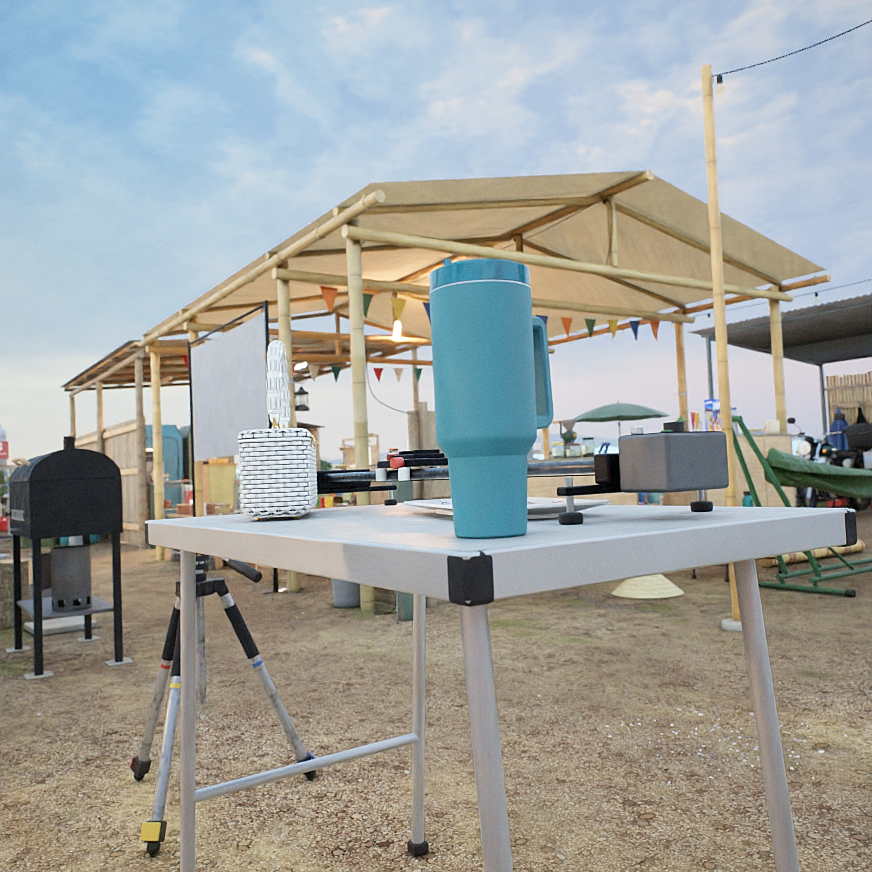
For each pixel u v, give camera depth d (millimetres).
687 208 6149
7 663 3710
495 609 4551
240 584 6153
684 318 7976
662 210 6219
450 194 5025
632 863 1596
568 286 8023
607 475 905
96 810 1976
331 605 4949
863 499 10954
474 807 1889
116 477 3721
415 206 5048
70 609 3591
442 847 1696
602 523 871
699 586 5077
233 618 2038
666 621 4001
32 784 2171
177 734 2540
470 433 730
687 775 2029
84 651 3897
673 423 898
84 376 12291
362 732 2475
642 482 875
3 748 2487
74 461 3537
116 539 3626
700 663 3143
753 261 6922
